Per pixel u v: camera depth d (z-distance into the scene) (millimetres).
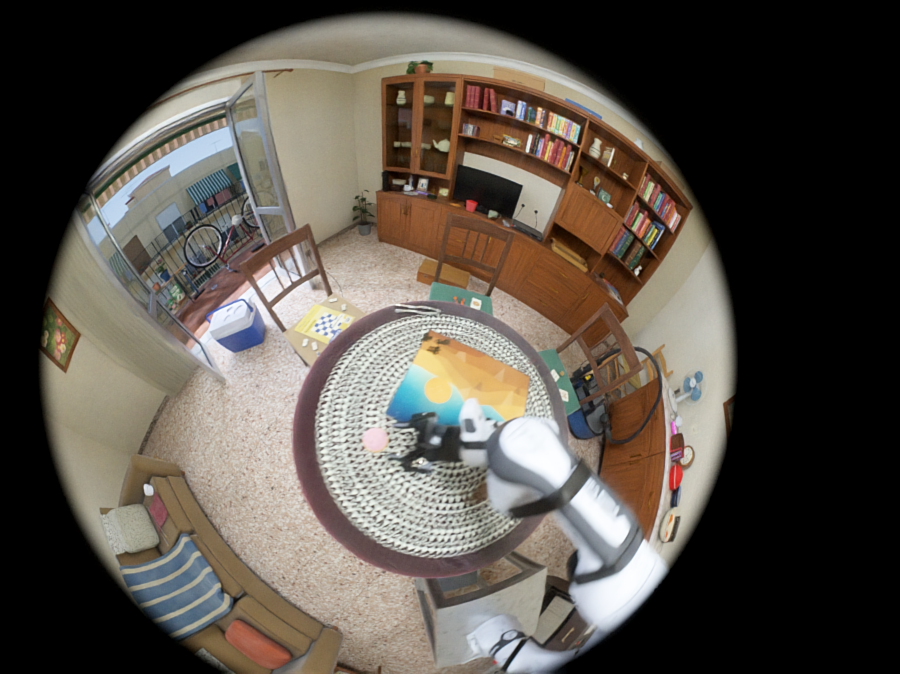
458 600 264
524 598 203
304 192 1564
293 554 786
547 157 626
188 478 919
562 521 99
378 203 1804
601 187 525
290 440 1176
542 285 1465
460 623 195
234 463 1057
